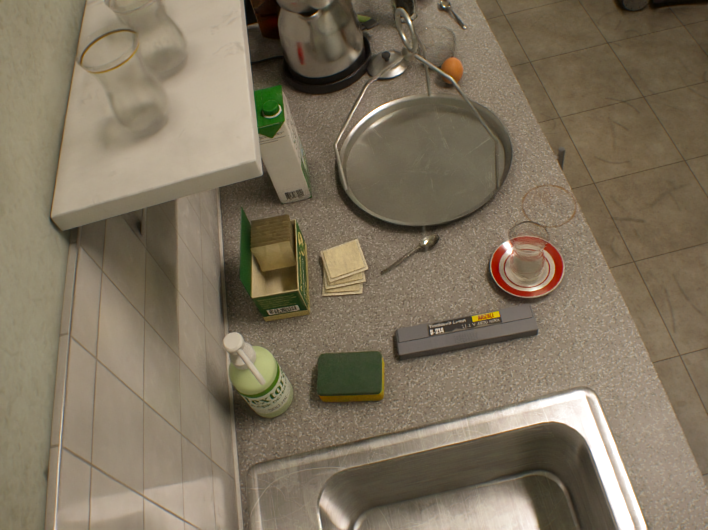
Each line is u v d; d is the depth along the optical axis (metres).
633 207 2.098
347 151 1.208
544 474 0.995
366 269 1.050
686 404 1.718
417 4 1.437
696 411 1.701
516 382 0.913
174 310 0.835
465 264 1.037
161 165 0.582
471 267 1.032
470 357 0.948
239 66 0.640
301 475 0.897
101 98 0.658
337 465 0.895
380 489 0.963
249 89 0.620
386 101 1.280
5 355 0.464
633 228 2.055
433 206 1.108
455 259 1.046
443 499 1.006
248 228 1.043
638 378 0.880
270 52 1.442
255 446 0.936
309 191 1.164
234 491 0.891
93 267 0.629
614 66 2.467
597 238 2.061
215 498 0.808
